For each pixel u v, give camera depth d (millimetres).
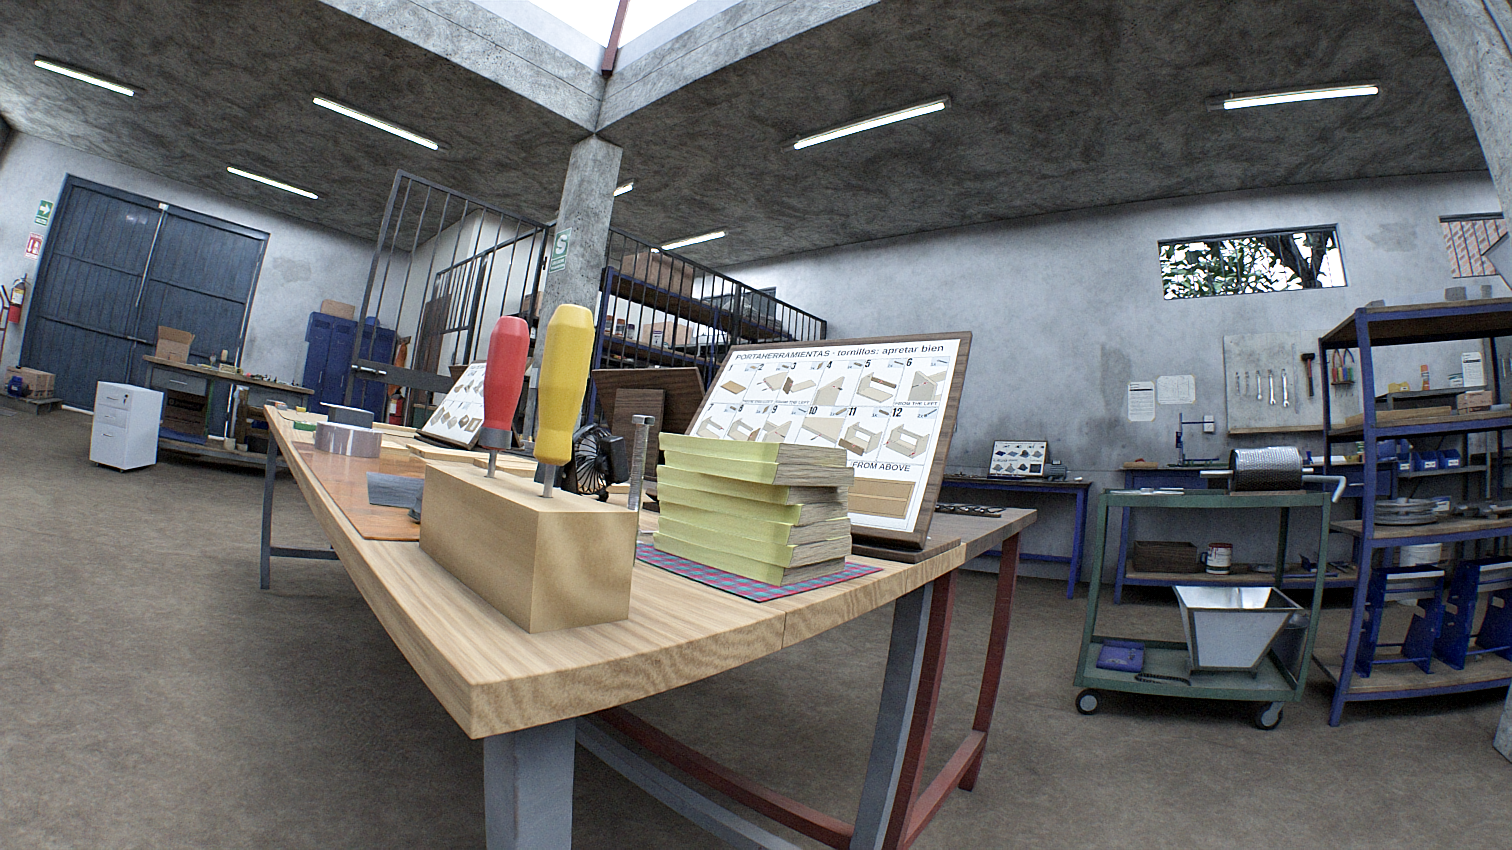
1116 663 1423
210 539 1923
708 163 4093
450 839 718
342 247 6244
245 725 815
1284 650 1173
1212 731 994
